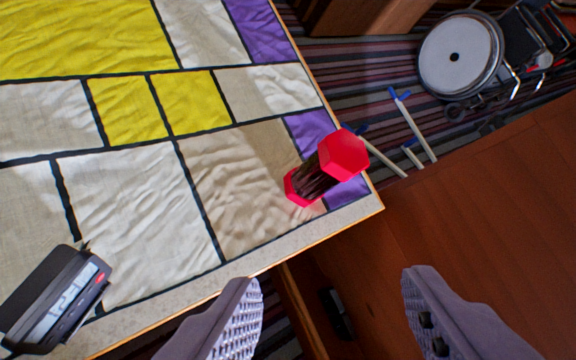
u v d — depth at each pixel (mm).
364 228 763
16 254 374
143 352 984
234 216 511
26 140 425
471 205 529
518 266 493
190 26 635
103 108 490
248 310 113
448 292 92
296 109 668
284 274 1159
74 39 516
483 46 1953
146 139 499
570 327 457
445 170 550
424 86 2328
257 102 629
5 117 427
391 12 2118
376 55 2253
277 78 681
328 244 909
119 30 560
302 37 1971
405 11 2187
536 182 442
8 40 471
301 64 734
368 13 2006
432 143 2109
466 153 512
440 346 75
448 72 2169
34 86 460
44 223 398
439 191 571
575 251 427
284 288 1174
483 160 493
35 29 495
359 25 2090
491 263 528
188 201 488
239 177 543
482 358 64
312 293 1068
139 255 429
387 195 675
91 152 452
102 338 377
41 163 419
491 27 1886
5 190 395
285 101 664
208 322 91
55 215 406
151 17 602
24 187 404
